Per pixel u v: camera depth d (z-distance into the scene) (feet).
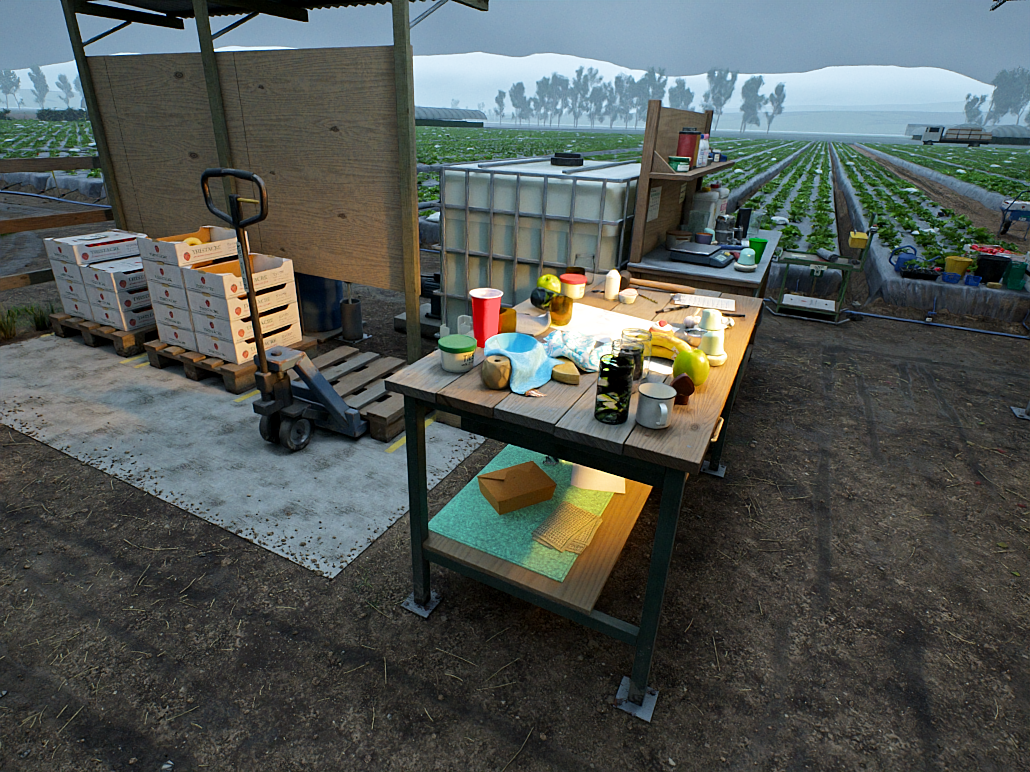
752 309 6.998
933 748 4.711
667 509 4.124
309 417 8.423
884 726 4.869
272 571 6.301
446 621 5.758
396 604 5.938
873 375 11.930
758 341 13.657
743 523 7.328
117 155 13.006
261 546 6.663
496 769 4.456
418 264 10.169
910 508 7.723
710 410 4.458
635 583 6.309
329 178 10.402
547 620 5.807
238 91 10.681
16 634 5.470
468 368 5.010
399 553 6.638
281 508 7.310
